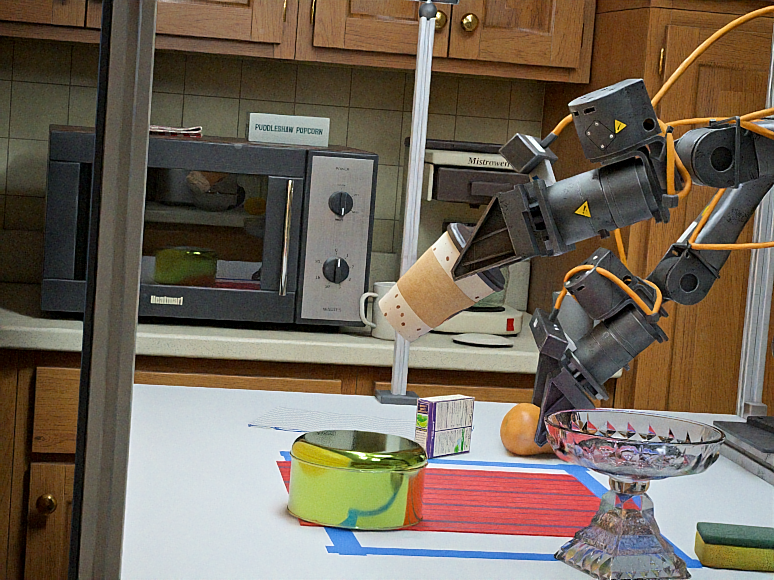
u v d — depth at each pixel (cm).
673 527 196.0
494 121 358.7
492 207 172.2
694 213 304.9
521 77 328.2
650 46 301.5
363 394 298.9
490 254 173.5
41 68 340.7
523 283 362.3
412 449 186.5
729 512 206.0
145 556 166.7
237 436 229.0
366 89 353.1
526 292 362.6
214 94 347.5
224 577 161.5
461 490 205.6
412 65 324.1
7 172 341.7
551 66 329.0
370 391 299.1
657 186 172.7
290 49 319.5
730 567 178.9
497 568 172.2
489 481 211.9
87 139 290.4
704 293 226.1
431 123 356.3
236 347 289.9
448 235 176.7
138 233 120.9
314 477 183.7
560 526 191.2
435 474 213.5
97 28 312.8
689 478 224.4
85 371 121.4
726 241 225.6
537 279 357.9
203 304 297.0
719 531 180.9
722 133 172.6
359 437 190.6
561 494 207.7
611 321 225.9
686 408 308.3
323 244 299.7
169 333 288.3
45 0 308.5
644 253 305.1
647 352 305.5
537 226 173.2
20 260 342.7
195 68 346.2
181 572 162.1
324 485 183.1
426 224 329.5
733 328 308.1
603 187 172.0
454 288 175.8
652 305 227.2
